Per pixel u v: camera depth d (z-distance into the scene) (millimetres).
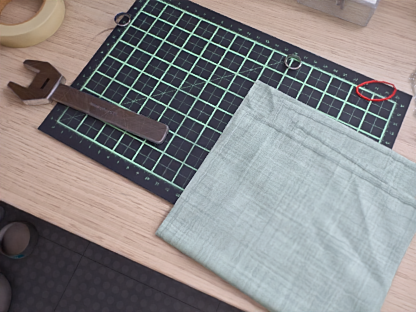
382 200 358
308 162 372
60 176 382
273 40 432
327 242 344
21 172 384
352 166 370
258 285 331
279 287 331
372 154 376
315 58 422
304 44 434
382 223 351
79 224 363
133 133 387
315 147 378
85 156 389
